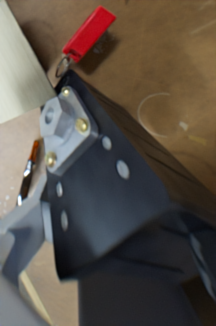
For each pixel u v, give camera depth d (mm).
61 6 143
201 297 130
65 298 170
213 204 53
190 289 132
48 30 149
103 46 136
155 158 56
